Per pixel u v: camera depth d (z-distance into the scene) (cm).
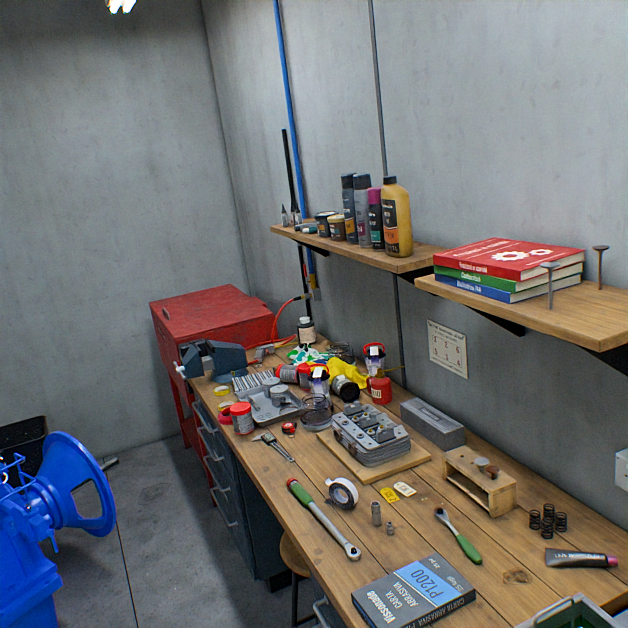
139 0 344.3
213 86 371.9
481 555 144.0
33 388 371.5
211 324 309.4
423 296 206.9
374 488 175.2
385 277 228.8
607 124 124.3
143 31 348.9
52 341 369.5
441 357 204.9
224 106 364.2
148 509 336.3
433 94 174.9
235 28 313.8
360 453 182.9
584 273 139.4
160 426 410.9
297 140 274.5
